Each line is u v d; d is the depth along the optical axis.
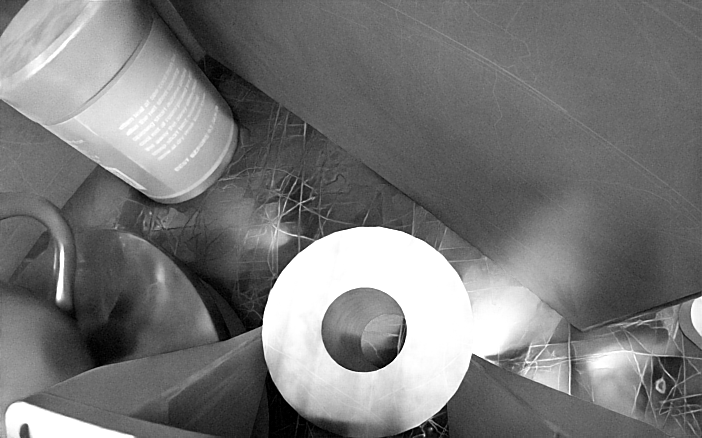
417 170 0.146
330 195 0.190
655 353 0.139
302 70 0.146
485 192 0.118
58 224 0.119
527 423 0.069
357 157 0.191
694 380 0.131
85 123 0.133
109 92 0.128
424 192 0.161
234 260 0.189
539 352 0.150
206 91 0.179
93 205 0.221
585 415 0.065
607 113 0.057
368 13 0.084
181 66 0.157
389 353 0.162
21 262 0.221
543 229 0.108
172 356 0.080
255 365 0.108
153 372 0.068
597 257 0.095
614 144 0.061
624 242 0.081
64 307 0.123
